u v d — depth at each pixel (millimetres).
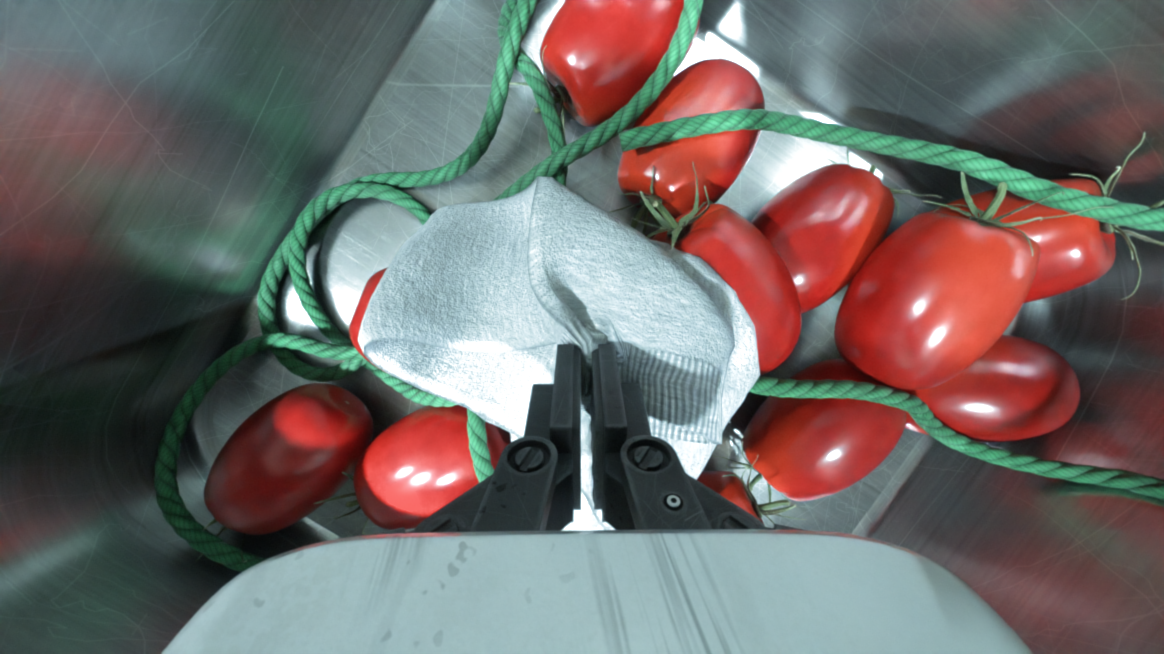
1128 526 155
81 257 138
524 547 53
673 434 131
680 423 122
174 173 148
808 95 212
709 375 126
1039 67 145
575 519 157
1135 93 136
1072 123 155
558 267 127
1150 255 176
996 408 177
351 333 168
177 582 175
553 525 91
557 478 88
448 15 208
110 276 149
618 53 165
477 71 211
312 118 185
